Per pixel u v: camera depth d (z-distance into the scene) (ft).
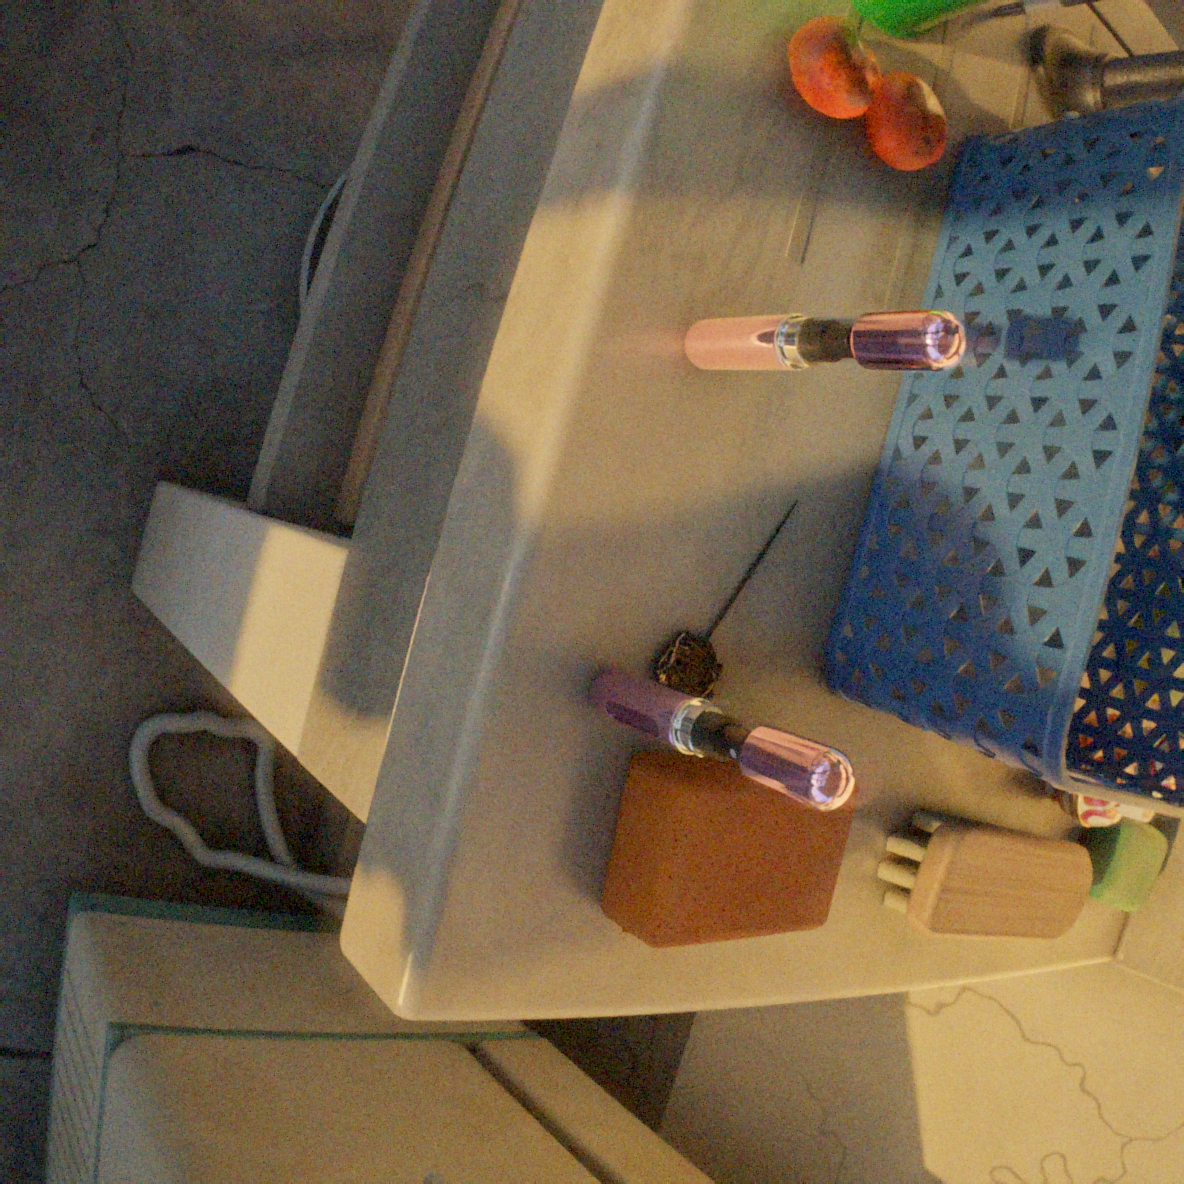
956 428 1.276
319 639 1.841
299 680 1.877
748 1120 2.902
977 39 1.381
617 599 1.141
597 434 1.093
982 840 1.444
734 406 1.199
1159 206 1.088
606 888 1.171
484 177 1.745
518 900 1.122
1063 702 1.051
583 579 1.110
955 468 1.256
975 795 1.634
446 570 1.162
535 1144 2.525
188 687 3.507
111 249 3.103
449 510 1.189
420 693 1.149
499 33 2.588
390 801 1.153
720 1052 3.057
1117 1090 2.085
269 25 3.264
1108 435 1.088
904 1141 2.482
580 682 1.128
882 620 1.289
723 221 1.149
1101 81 1.460
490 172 1.731
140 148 3.091
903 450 1.338
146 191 3.135
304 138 3.434
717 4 1.095
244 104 3.276
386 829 1.147
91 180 3.013
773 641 1.294
